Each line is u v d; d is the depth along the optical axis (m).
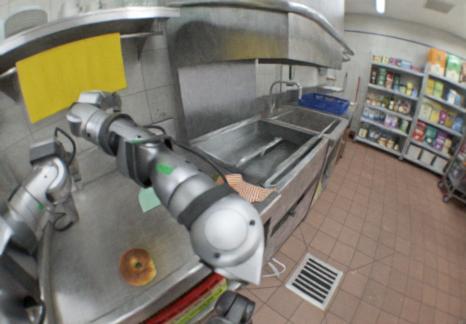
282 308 0.774
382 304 0.602
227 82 0.942
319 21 0.244
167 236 0.398
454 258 0.547
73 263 0.265
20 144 0.298
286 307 0.776
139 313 0.204
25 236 0.069
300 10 0.225
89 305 0.188
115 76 0.374
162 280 0.267
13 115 0.244
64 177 0.139
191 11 0.442
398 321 0.438
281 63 0.938
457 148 1.180
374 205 1.430
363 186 1.716
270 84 1.406
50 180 0.119
